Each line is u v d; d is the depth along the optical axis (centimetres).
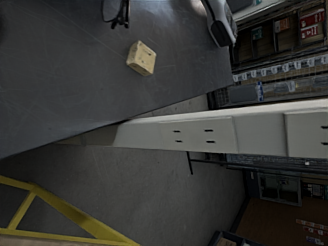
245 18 239.5
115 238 42.6
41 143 18.5
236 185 340.4
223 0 43.5
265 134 14.8
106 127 29.7
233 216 322.2
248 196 380.1
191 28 42.8
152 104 31.5
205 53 48.0
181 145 20.4
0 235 21.5
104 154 131.5
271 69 200.9
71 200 112.6
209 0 42.0
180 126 19.7
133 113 28.1
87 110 22.4
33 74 18.2
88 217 52.7
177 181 198.4
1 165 88.3
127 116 27.2
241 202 358.3
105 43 24.8
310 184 321.6
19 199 93.0
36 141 18.2
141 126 24.1
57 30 20.1
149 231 162.9
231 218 314.6
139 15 29.9
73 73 21.3
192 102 229.6
